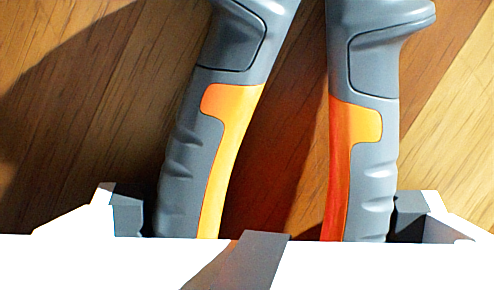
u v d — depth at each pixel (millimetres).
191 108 187
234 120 186
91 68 203
